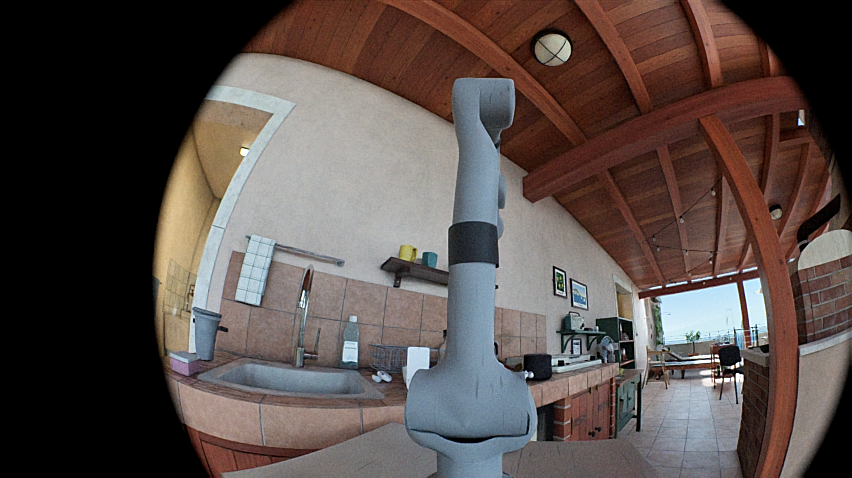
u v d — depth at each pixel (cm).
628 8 57.9
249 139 89.1
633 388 282.5
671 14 50.7
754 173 145.6
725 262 339.5
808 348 43.3
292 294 70.0
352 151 95.8
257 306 58.2
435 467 22.4
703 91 98.7
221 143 73.4
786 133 79.8
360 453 22.0
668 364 474.4
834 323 35.6
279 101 60.7
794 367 48.6
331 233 86.2
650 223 275.5
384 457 22.6
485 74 113.5
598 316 287.1
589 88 122.5
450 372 18.1
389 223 108.8
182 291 84.5
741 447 88.7
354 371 73.3
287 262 70.3
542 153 193.3
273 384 47.1
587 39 85.6
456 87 20.2
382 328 97.4
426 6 57.1
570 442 30.7
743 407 105.6
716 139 89.6
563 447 29.0
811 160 78.4
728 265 348.3
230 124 47.9
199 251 111.7
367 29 65.4
